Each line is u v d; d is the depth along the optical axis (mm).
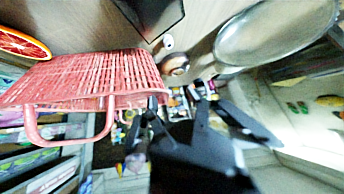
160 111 1643
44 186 649
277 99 1781
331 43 1113
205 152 54
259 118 1663
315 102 1351
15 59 201
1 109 161
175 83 500
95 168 1348
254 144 53
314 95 1349
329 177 986
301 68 1425
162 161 59
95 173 1325
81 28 149
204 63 310
